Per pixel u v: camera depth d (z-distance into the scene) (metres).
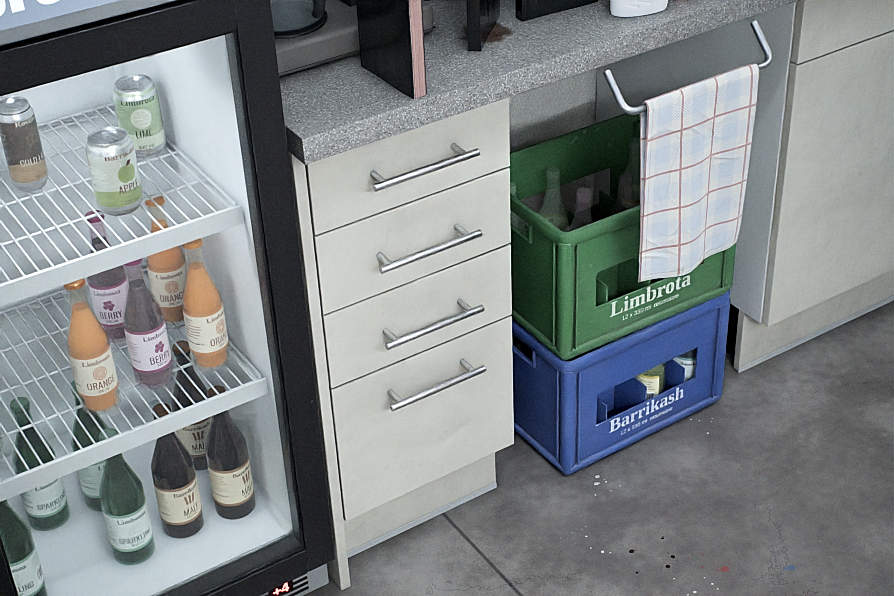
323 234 2.061
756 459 2.688
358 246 2.107
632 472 2.670
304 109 1.986
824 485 2.621
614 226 2.410
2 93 1.661
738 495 2.607
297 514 2.258
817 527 2.531
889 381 2.869
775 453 2.700
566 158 2.680
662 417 2.752
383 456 2.348
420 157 2.093
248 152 1.890
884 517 2.546
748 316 2.841
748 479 2.642
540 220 2.406
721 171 2.322
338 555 2.401
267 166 1.908
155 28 1.724
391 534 2.548
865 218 2.791
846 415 2.785
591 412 2.617
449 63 2.093
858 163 2.694
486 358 2.376
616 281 2.633
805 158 2.598
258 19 1.797
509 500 2.619
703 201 2.326
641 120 2.187
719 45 2.618
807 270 2.766
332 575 2.461
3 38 1.631
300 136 1.919
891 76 2.625
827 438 2.730
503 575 2.462
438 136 2.093
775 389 2.861
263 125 1.874
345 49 2.102
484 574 2.466
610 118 2.704
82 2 1.662
